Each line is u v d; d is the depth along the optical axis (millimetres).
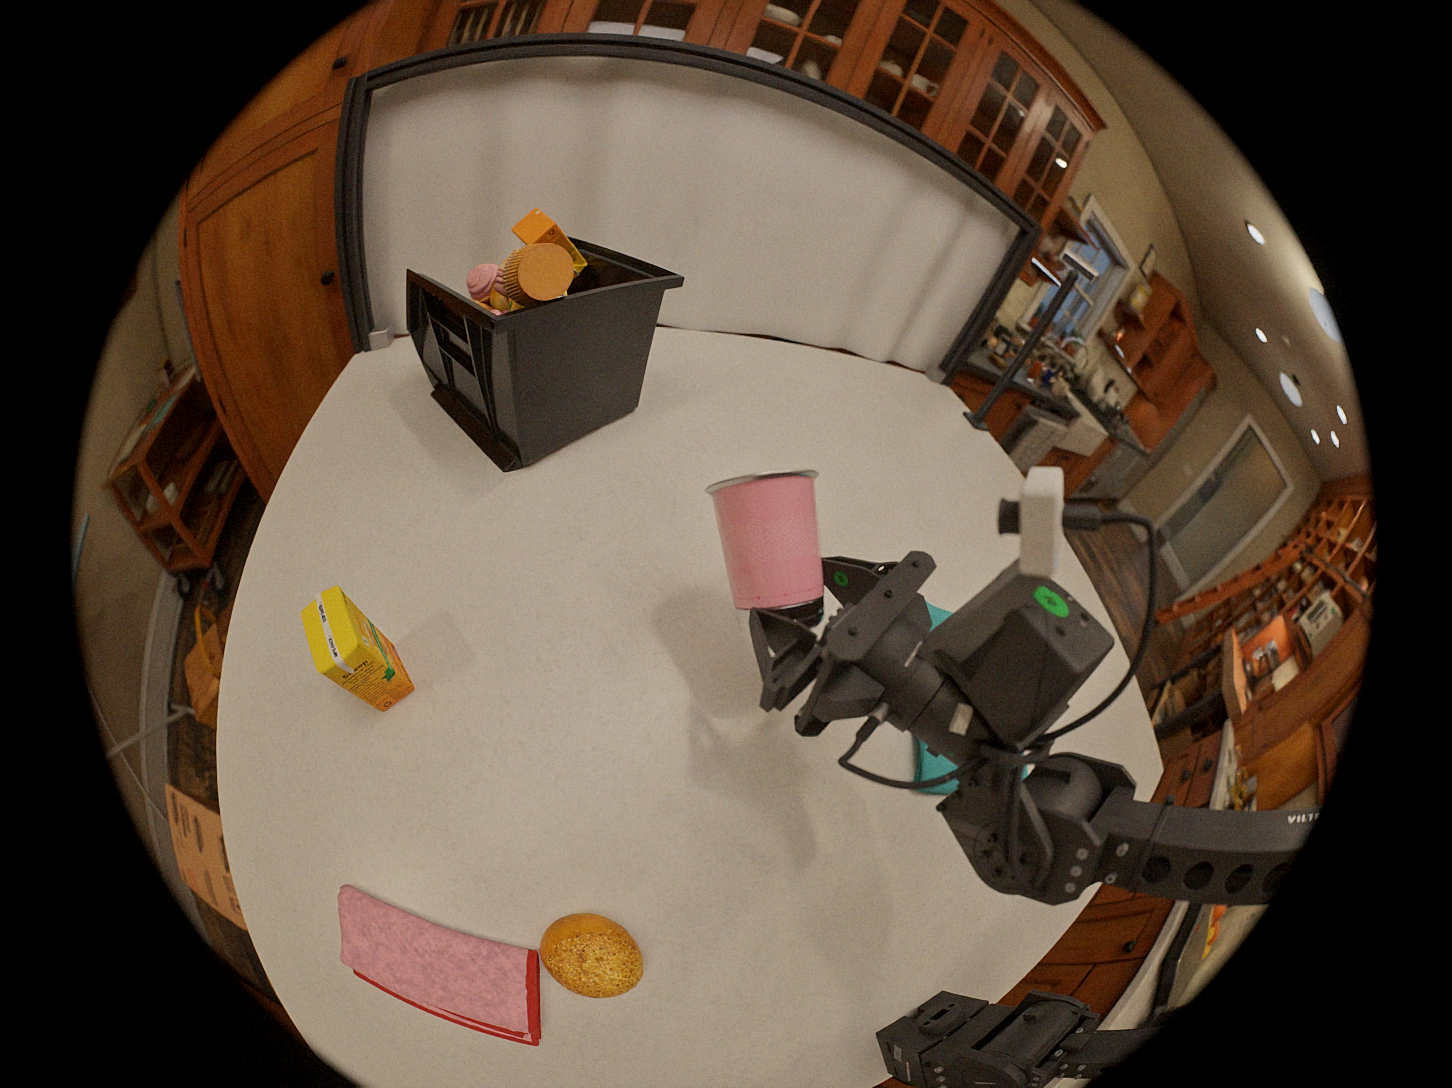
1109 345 2012
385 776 213
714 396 607
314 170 211
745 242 611
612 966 161
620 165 437
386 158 256
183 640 523
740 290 697
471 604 324
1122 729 429
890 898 252
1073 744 392
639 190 489
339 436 378
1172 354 1804
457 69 177
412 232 396
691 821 271
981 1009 126
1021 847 117
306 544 289
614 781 276
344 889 128
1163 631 2441
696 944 207
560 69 256
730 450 537
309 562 281
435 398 456
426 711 258
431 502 370
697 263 625
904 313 802
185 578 594
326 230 346
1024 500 125
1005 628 151
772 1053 139
